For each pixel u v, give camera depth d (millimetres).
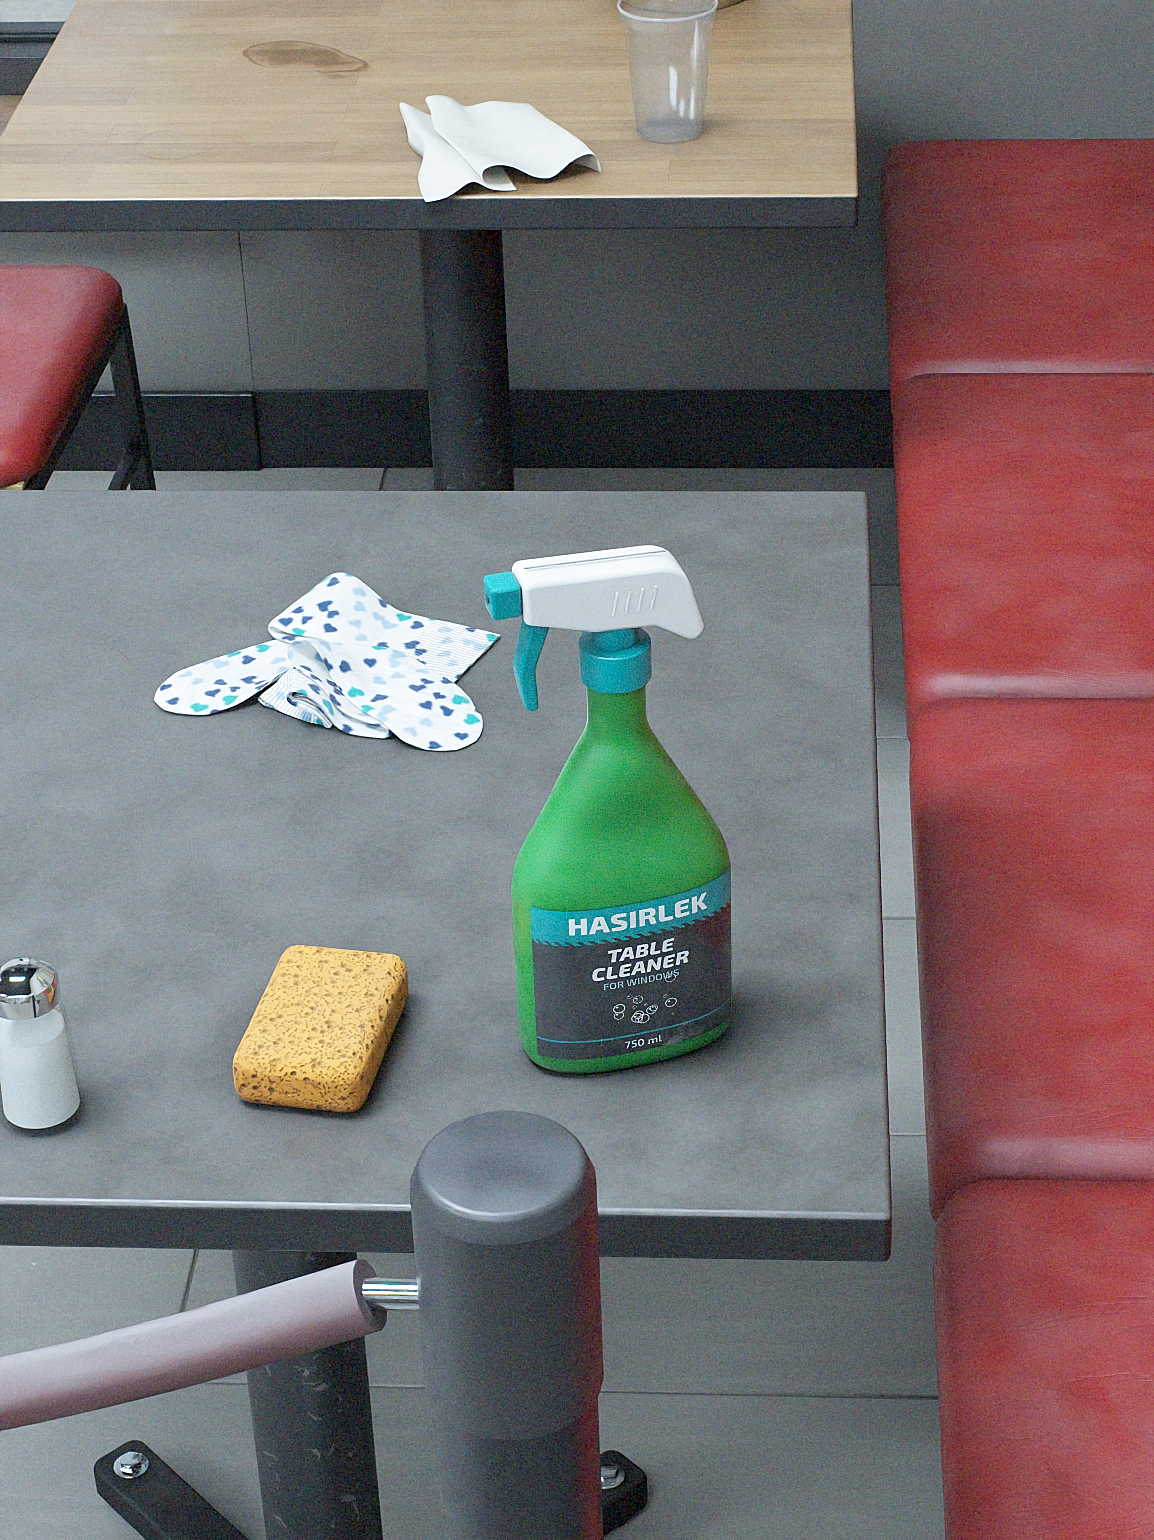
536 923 1474
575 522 1991
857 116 3402
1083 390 2756
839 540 1961
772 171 2461
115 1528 2287
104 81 2674
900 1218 2542
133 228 2472
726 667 1837
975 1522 1662
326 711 1785
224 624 1898
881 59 3366
